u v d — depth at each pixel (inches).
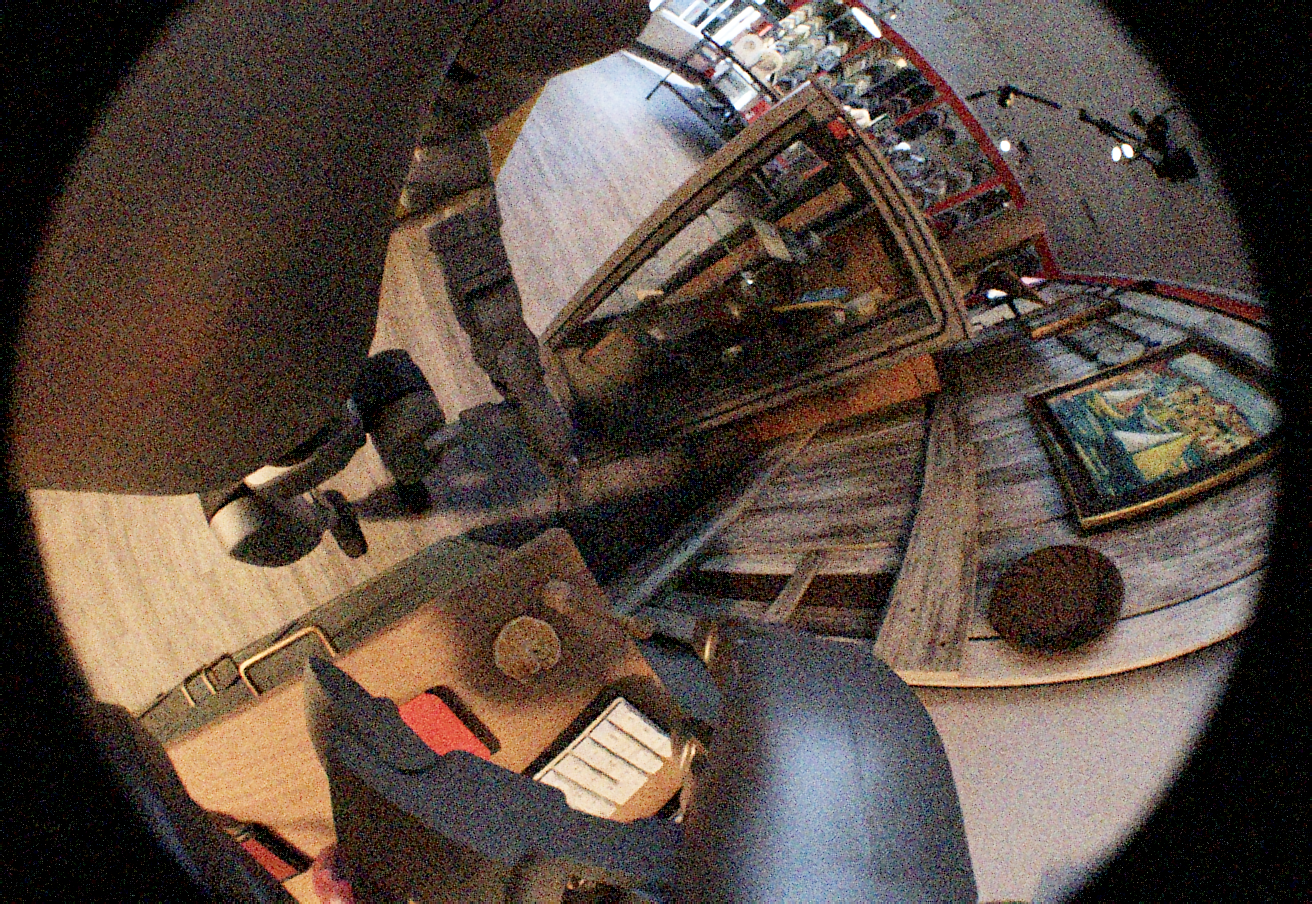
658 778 9.25
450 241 8.62
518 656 8.14
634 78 93.50
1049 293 64.36
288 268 2.14
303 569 25.29
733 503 49.75
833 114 11.79
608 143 70.76
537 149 56.94
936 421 37.50
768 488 51.47
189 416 2.08
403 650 6.59
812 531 33.58
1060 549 11.00
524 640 8.37
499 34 2.15
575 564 9.96
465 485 38.85
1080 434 16.16
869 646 16.77
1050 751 4.14
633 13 2.38
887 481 34.25
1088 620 6.59
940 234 26.04
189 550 16.22
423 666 6.74
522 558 9.12
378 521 31.89
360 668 5.77
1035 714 6.42
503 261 10.21
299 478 8.76
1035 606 10.15
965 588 14.76
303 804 2.92
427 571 18.86
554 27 2.28
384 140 2.07
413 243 39.77
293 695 4.38
